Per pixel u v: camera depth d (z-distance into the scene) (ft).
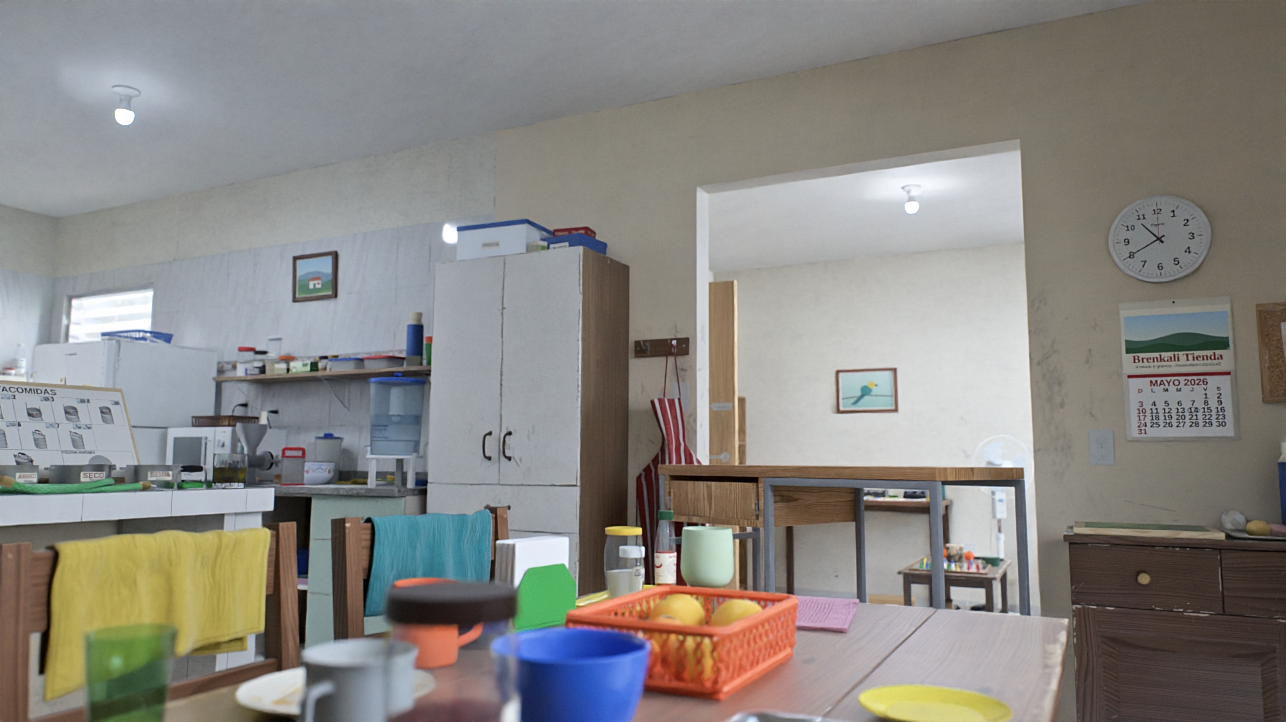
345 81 11.713
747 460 22.439
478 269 11.658
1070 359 9.538
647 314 11.936
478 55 10.933
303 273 14.955
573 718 2.418
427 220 13.878
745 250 20.954
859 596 9.742
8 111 12.808
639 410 11.843
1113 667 7.980
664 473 9.930
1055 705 3.090
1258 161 8.943
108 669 3.463
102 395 8.451
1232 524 8.509
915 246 20.455
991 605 14.965
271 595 4.250
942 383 20.477
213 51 10.873
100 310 24.567
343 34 10.415
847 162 10.887
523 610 4.238
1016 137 10.021
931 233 19.285
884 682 3.300
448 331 11.781
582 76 11.512
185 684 3.744
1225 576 7.660
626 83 11.716
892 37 10.398
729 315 16.422
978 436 20.006
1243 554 7.618
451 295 11.820
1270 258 8.813
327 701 2.190
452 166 13.758
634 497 11.745
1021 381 19.715
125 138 13.862
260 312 15.399
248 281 15.621
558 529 10.700
